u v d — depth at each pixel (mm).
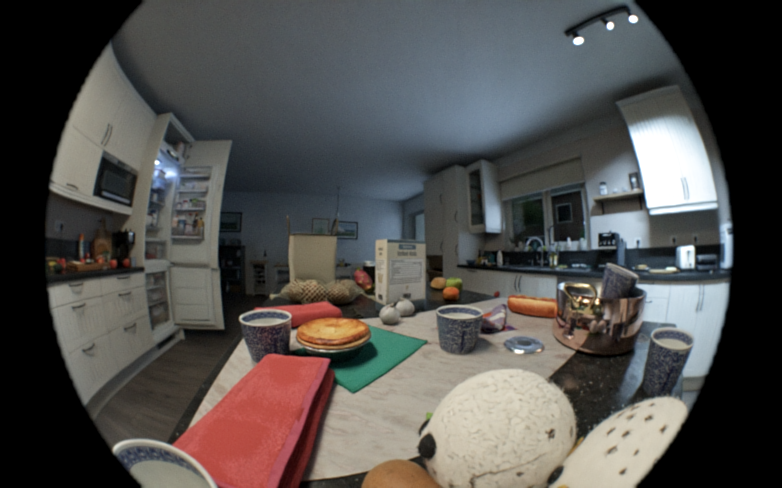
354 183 4300
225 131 1864
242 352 266
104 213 676
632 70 446
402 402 195
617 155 1173
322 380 204
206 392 149
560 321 285
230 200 4231
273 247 4646
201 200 1619
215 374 190
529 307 453
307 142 2481
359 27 900
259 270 4468
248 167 3032
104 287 486
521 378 89
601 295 276
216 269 1836
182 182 1569
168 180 1487
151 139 992
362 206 5541
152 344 958
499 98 1521
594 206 1524
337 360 273
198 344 1562
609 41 383
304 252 740
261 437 94
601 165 1381
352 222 5403
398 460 86
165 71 647
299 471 82
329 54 1123
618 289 233
